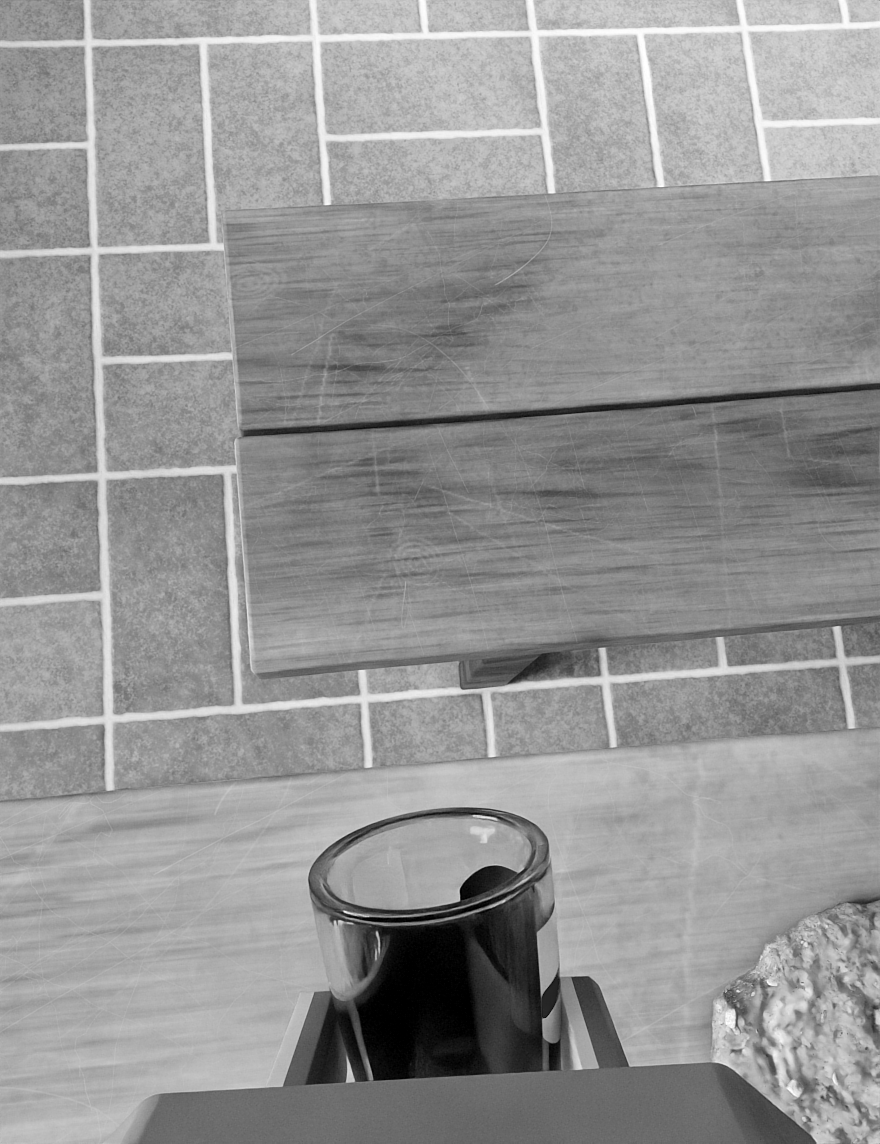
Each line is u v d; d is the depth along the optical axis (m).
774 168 1.238
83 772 1.050
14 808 0.312
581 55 1.248
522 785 0.324
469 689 1.090
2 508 1.095
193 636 1.083
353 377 0.674
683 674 1.113
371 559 0.652
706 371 0.693
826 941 0.312
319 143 1.201
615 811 0.325
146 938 0.308
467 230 0.700
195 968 0.307
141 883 0.311
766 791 0.329
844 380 0.699
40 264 1.149
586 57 1.248
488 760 0.325
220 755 1.062
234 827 0.315
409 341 0.682
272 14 1.228
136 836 0.313
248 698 1.075
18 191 1.163
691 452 0.681
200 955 0.308
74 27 1.207
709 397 0.694
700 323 0.699
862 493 0.684
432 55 1.233
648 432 0.681
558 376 0.685
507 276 0.696
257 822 0.316
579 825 0.323
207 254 1.165
